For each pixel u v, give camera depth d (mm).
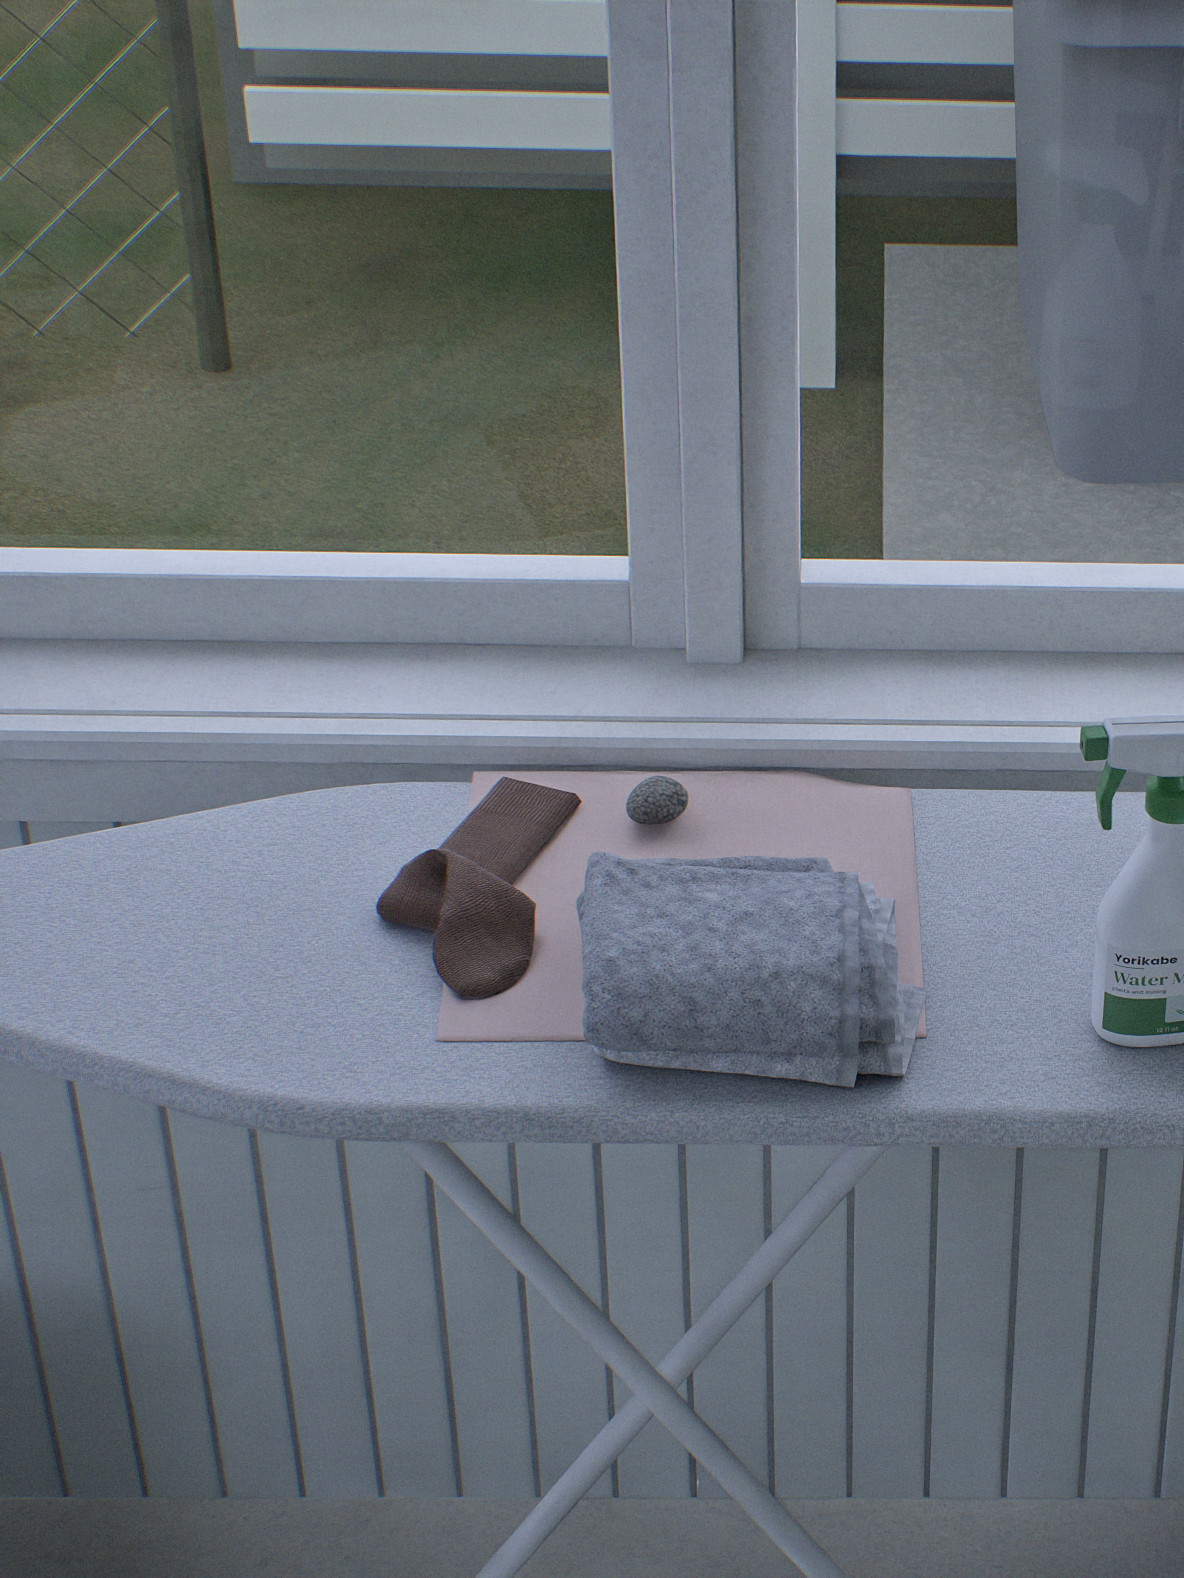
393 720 2195
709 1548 2693
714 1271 2513
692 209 2064
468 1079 1908
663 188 2076
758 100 2043
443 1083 1904
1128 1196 2481
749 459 2195
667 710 2217
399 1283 2509
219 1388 2570
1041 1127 1907
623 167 2067
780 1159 2447
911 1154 2448
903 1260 2512
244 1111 1894
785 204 2085
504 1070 1917
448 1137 1897
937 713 2226
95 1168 2429
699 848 2115
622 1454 2630
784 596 2261
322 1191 2450
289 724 2186
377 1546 2678
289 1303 2518
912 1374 2586
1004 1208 2484
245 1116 1896
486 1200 2115
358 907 2047
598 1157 2440
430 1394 2582
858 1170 2183
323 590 2247
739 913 1947
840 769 2208
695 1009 1883
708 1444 2251
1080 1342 2572
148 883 2059
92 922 2022
